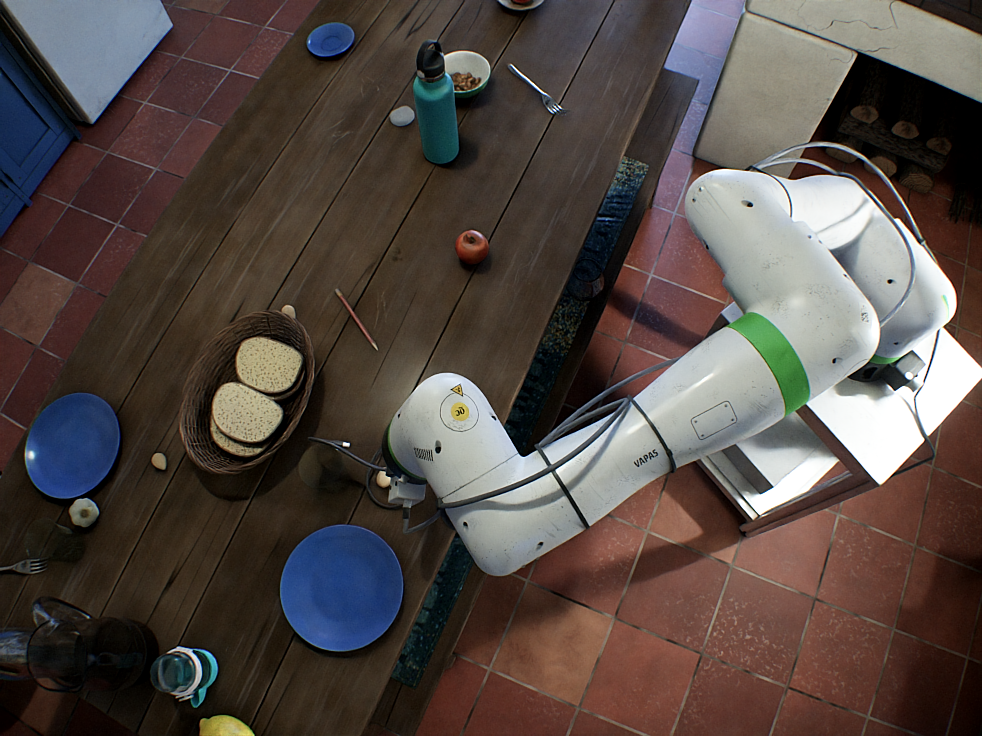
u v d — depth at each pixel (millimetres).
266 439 1127
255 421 1135
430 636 1335
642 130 1750
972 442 1894
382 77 1435
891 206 2184
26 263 2187
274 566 1087
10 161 2109
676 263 2118
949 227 2154
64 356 2059
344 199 1326
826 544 1810
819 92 1781
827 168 1030
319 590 1067
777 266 737
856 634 1722
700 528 1837
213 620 1058
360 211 1315
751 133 2035
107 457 1144
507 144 1363
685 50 2433
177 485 1136
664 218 2176
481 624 1765
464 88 1387
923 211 2176
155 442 1163
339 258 1280
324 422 1170
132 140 2354
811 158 2254
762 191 779
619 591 1786
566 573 1806
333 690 1019
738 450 1666
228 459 1138
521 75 1420
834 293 715
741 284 772
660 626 1751
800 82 1781
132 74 2475
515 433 1476
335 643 1030
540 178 1332
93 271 2165
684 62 2411
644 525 1844
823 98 1792
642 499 1869
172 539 1104
